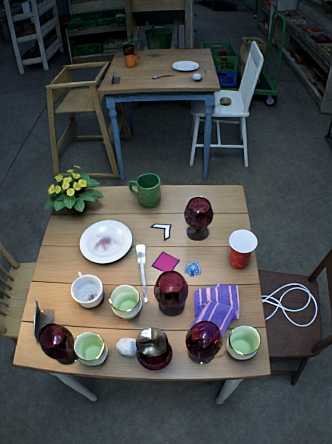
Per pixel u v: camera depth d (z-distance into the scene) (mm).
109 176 2356
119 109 2429
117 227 1072
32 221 2116
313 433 1193
